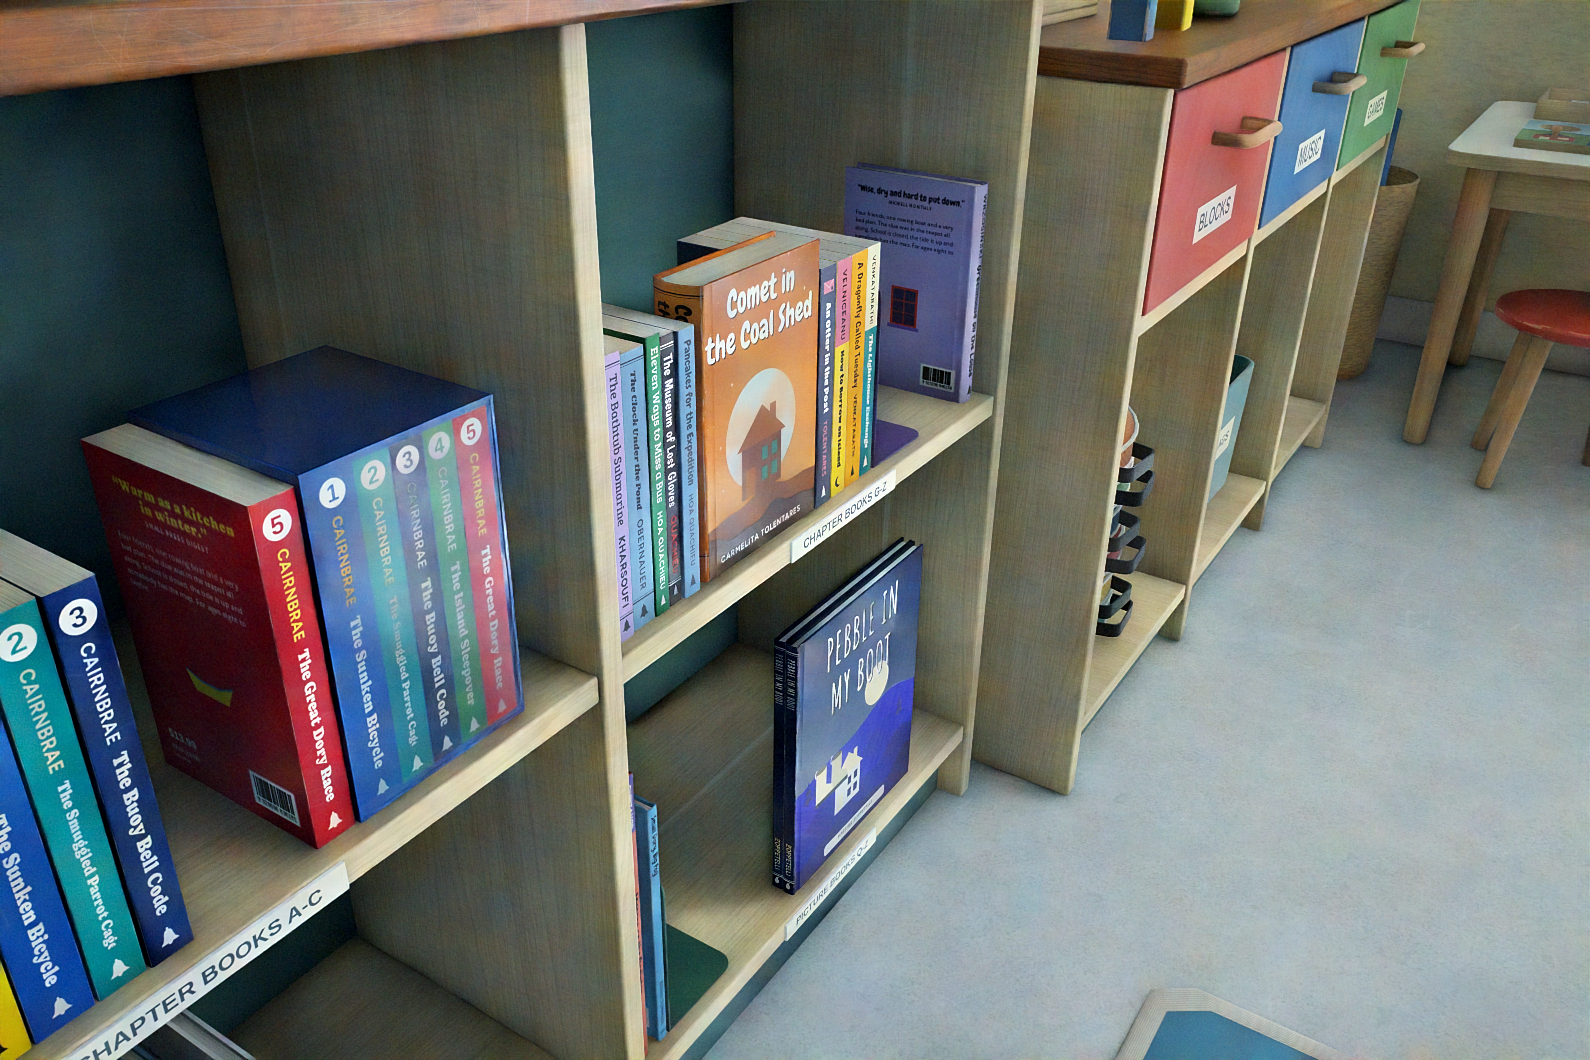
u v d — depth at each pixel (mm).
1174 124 1143
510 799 915
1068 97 1158
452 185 710
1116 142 1150
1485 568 1960
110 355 805
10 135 723
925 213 1160
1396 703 1641
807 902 1176
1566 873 1370
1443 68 2637
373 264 772
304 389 679
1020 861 1371
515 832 928
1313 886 1345
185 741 700
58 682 517
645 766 1345
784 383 927
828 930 1279
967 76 1129
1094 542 1319
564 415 731
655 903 969
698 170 1256
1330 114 1669
